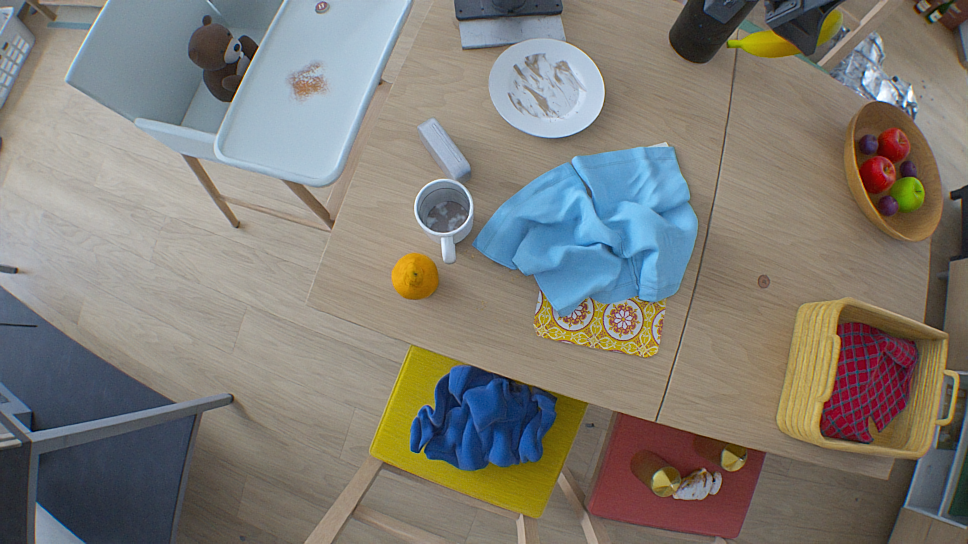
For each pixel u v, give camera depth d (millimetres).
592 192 684
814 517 1337
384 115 730
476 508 1358
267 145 735
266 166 719
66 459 1136
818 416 561
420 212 649
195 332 1424
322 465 1372
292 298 1441
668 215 702
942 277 1423
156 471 1142
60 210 1484
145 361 1409
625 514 914
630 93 737
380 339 1426
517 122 709
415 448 868
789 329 686
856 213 713
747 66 749
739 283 696
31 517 553
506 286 694
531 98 727
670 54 749
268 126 740
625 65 744
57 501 1113
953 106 1576
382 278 695
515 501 919
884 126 718
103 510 1118
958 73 1610
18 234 1472
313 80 750
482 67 741
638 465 883
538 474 927
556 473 927
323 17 769
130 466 1142
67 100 1554
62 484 1123
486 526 1350
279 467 1369
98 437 760
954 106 1576
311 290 693
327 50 759
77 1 1440
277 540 1335
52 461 1133
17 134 1539
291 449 1378
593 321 685
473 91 735
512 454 878
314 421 1391
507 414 900
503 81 721
